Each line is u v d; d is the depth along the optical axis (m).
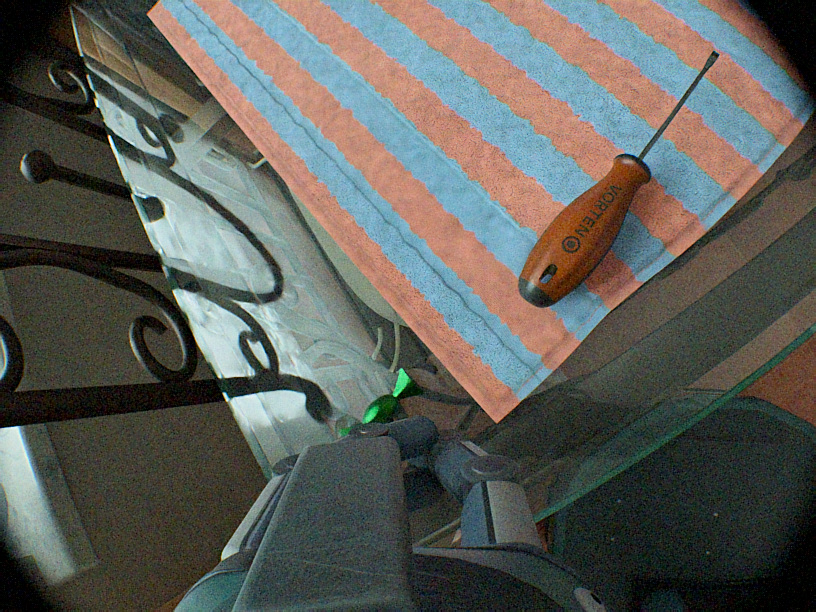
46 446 0.342
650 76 0.181
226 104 0.256
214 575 0.059
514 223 0.194
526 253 0.189
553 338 0.185
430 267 0.205
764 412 0.556
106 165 0.823
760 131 0.164
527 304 0.189
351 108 0.227
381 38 0.226
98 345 0.548
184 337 0.268
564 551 0.622
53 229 0.591
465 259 0.200
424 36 0.218
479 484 0.106
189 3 0.281
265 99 0.246
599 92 0.188
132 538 0.423
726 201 0.167
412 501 0.134
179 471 0.540
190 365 0.256
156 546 0.441
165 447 0.545
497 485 0.104
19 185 0.569
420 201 0.210
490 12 0.208
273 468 0.111
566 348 0.183
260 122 0.245
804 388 0.725
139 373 0.585
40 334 0.474
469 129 0.206
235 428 0.693
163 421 0.570
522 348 0.188
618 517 0.604
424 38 0.218
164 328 0.257
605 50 0.188
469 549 0.061
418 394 0.195
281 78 0.244
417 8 0.221
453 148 0.207
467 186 0.203
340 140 0.227
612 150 0.184
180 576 0.441
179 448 0.565
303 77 0.239
